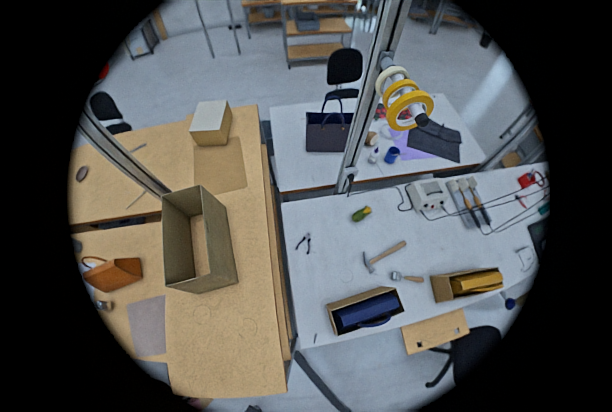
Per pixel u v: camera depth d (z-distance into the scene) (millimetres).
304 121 1633
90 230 1664
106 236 1192
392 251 1164
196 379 638
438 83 3118
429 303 1057
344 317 846
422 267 1144
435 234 1232
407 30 3958
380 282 1110
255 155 1074
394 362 1522
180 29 3779
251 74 3119
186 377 637
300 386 1449
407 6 448
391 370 1495
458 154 1508
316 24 2660
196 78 3099
